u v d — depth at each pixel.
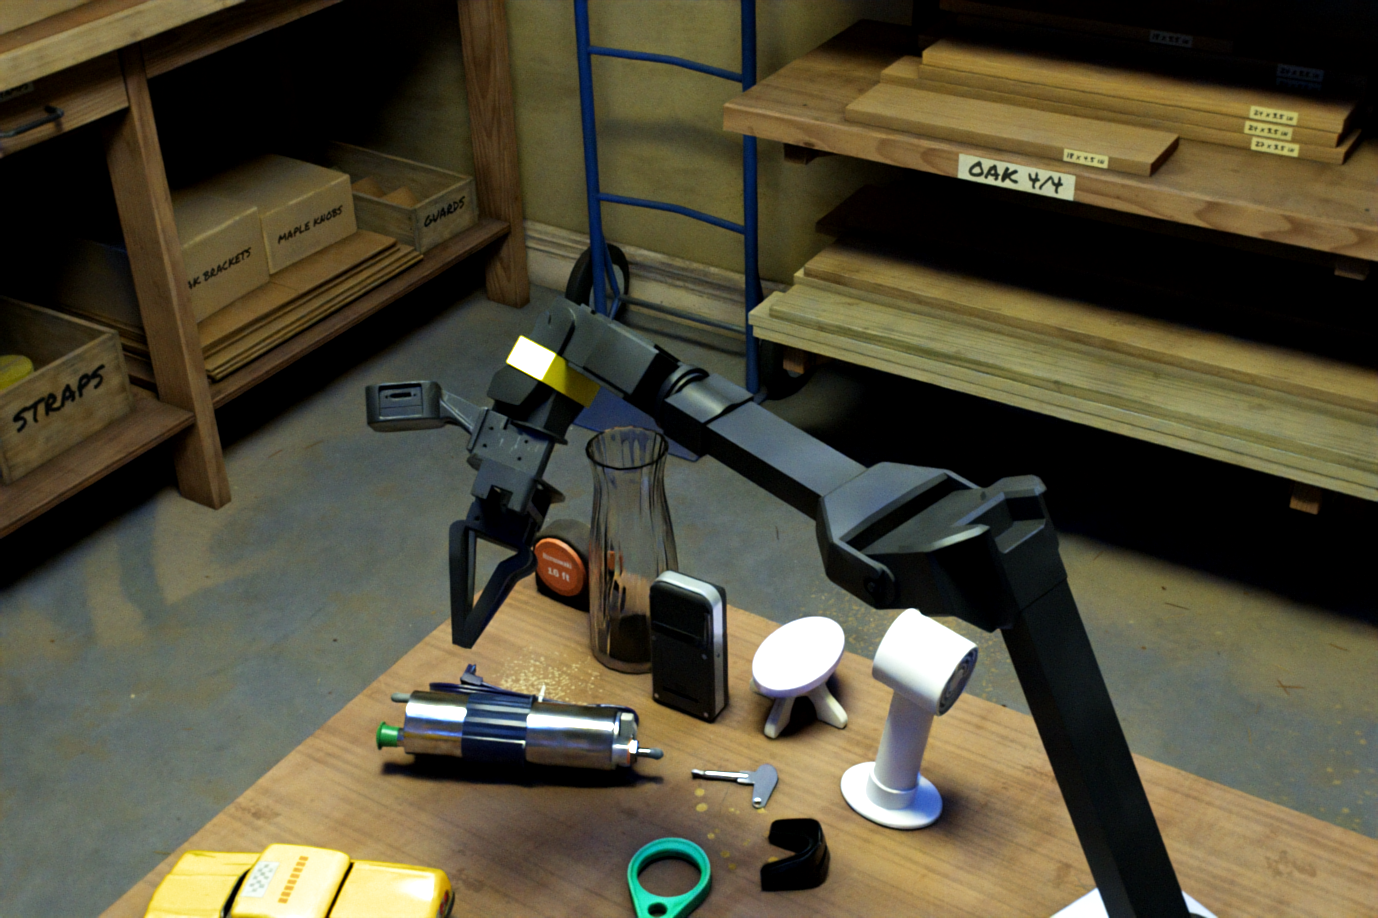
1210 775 2.413
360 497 3.061
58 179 3.475
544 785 1.358
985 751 1.380
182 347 2.867
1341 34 2.650
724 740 1.397
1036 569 0.919
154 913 1.202
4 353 3.051
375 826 1.325
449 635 1.523
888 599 0.942
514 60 3.541
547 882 1.272
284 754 2.494
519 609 1.553
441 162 3.786
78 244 3.057
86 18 2.499
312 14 3.789
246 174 3.358
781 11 3.150
